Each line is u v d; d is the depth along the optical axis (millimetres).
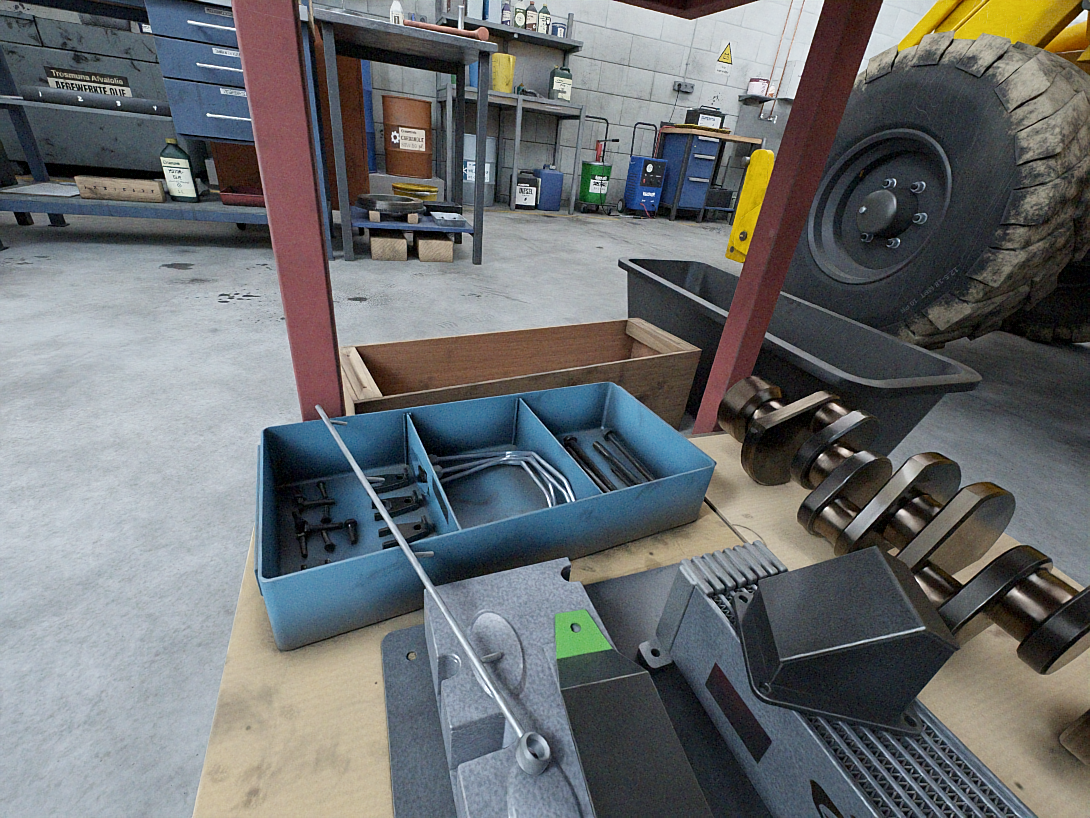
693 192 4921
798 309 1153
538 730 325
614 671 347
